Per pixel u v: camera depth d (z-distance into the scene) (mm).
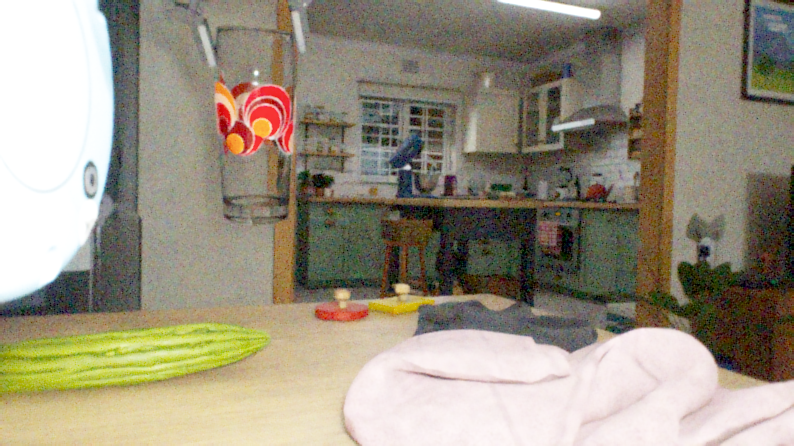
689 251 2697
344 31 5552
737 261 2822
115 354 351
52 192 110
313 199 5143
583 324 450
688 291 2396
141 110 1790
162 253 1829
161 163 1818
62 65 113
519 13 4910
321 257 5241
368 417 284
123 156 2391
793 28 2902
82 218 124
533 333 391
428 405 281
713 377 264
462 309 397
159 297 1830
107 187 2130
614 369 290
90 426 301
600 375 289
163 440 286
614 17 4960
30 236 102
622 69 5274
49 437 286
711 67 2706
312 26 5413
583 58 5793
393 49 6027
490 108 6151
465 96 6317
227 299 1910
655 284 2634
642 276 2710
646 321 2683
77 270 1152
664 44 2599
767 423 239
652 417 241
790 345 2360
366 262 5408
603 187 5232
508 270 5998
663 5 2606
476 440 254
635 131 5031
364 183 5975
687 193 2678
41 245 106
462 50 6155
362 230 5381
